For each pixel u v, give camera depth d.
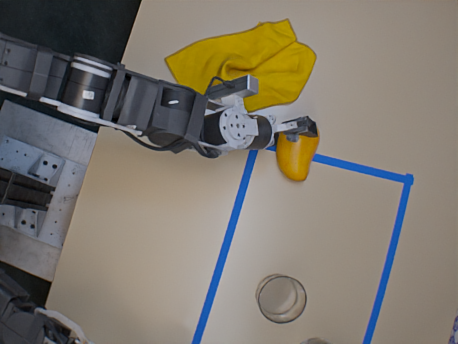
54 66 0.792
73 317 0.999
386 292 0.987
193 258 1.020
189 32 1.127
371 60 1.099
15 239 1.320
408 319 0.972
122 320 0.995
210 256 1.020
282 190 1.044
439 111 1.068
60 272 1.021
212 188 1.051
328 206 1.033
